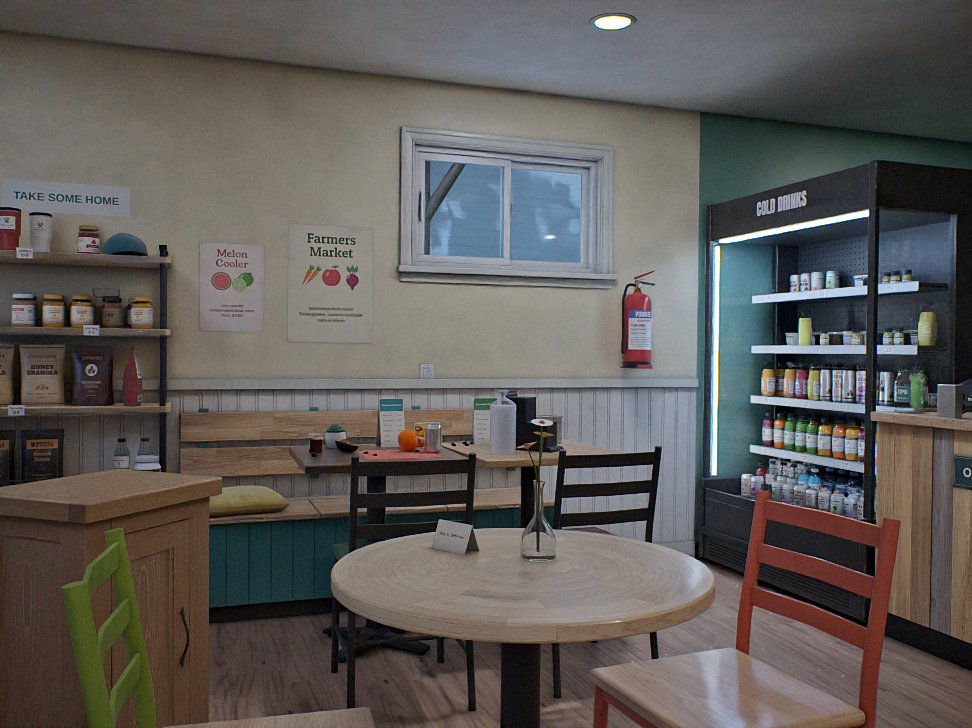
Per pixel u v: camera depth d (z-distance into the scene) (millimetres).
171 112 3894
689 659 1969
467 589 1467
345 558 1676
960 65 3986
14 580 2053
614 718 2740
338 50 3866
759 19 3460
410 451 3444
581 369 4585
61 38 3742
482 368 4403
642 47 3790
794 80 4228
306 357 4112
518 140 4425
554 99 4503
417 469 2712
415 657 3267
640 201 4679
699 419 4828
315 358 4126
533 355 4493
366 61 4010
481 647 3384
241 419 4001
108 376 3660
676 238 4757
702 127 4796
